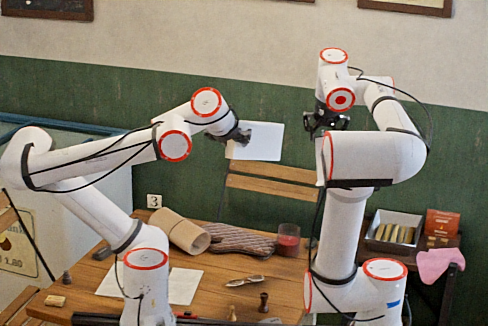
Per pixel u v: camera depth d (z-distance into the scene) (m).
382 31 2.875
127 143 1.763
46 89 3.466
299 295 2.252
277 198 3.270
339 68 2.005
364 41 2.912
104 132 3.335
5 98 3.562
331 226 1.723
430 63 2.856
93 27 3.276
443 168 2.981
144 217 2.727
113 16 3.226
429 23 2.803
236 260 2.448
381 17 2.857
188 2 3.093
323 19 2.935
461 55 2.804
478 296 3.119
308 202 3.229
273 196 3.273
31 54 3.430
